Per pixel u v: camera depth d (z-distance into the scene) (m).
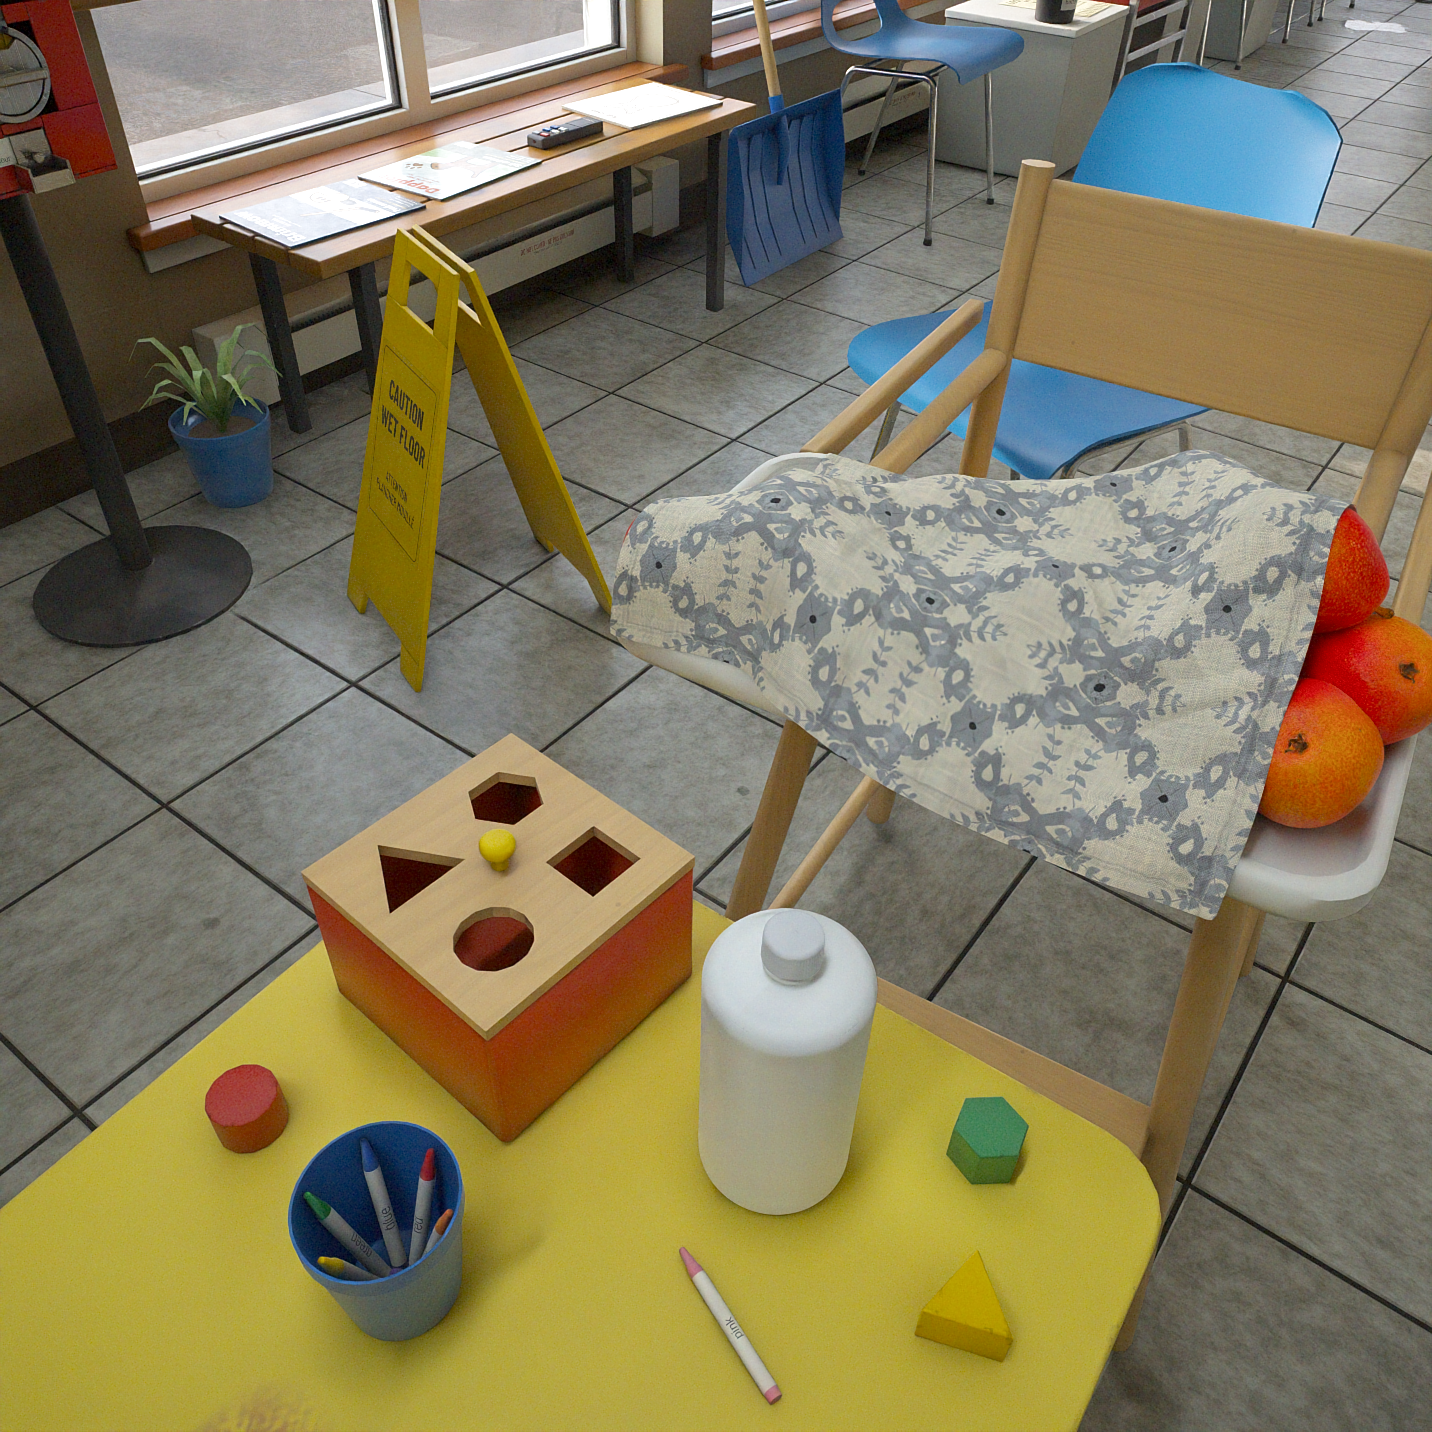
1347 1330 1.132
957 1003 1.400
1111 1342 0.644
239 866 1.536
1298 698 0.572
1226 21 4.749
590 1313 0.649
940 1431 0.609
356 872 0.724
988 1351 0.629
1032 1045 1.359
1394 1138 1.282
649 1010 0.787
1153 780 0.597
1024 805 0.610
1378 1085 1.329
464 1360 0.630
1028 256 1.011
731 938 0.622
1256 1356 1.113
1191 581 0.627
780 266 3.076
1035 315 1.038
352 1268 0.599
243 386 2.313
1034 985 1.421
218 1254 0.669
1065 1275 0.669
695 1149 0.721
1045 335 1.042
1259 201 1.619
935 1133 0.732
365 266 2.000
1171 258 0.961
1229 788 0.578
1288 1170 1.252
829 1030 0.583
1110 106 1.749
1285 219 1.589
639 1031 0.783
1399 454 0.930
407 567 1.757
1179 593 0.628
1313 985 1.429
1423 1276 1.171
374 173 2.226
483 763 0.798
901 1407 0.617
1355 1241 1.196
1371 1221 1.212
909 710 0.633
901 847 1.583
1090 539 0.683
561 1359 0.631
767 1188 0.666
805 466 0.859
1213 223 0.933
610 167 2.354
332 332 2.430
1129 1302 0.660
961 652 0.634
